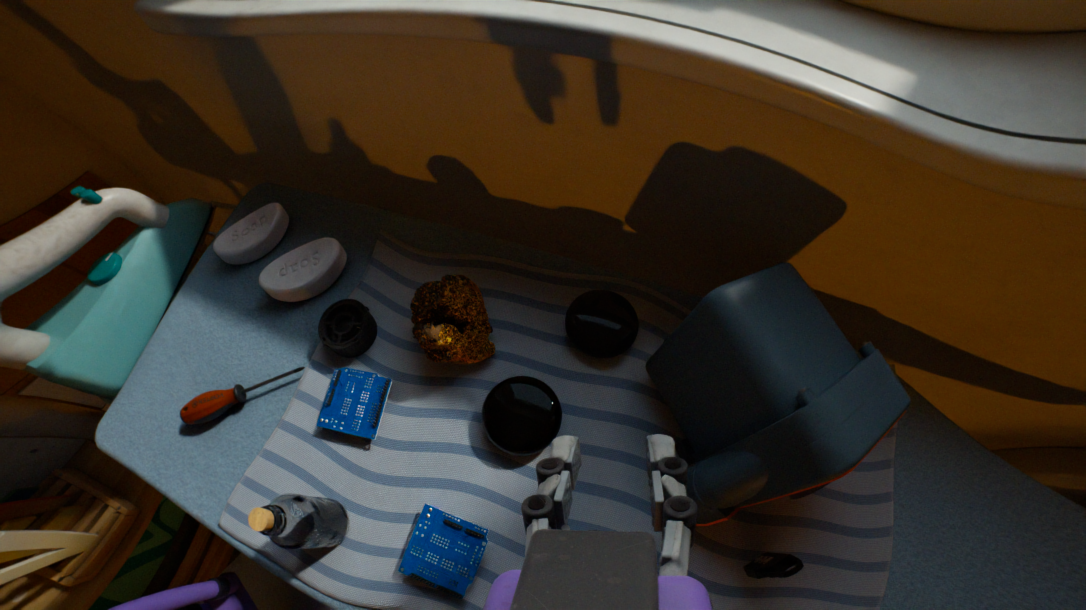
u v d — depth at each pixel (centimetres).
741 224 37.5
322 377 36.0
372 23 26.4
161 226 39.5
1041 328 31.9
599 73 29.1
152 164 68.2
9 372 63.9
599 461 32.9
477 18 24.5
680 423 31.0
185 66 39.7
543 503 15.7
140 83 45.2
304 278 37.9
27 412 69.1
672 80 27.6
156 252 38.9
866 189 28.5
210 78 40.6
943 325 37.0
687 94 28.2
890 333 42.0
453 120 38.0
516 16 23.9
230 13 28.1
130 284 36.1
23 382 65.5
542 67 30.2
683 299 39.5
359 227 43.7
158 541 96.8
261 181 60.4
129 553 67.8
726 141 30.5
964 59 24.2
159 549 97.1
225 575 36.2
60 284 66.9
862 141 25.3
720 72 22.6
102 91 50.0
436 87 34.9
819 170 29.1
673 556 12.5
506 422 32.2
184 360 36.7
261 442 33.3
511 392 33.3
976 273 29.7
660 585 10.1
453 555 28.7
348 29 27.3
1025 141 19.7
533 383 33.9
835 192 30.1
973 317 34.1
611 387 35.7
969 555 27.8
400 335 37.9
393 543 30.0
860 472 31.6
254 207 45.7
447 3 25.1
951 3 25.4
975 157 19.6
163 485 30.9
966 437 32.4
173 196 80.2
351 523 30.5
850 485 31.2
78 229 31.1
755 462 23.8
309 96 40.0
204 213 45.8
